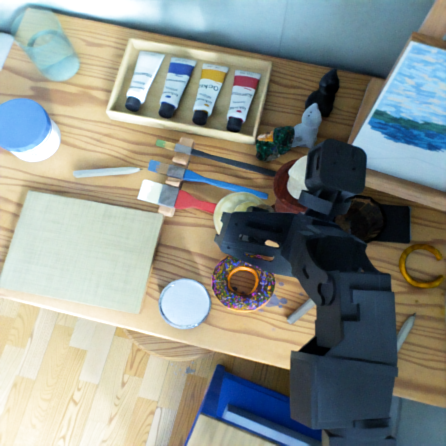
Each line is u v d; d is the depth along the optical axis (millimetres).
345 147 387
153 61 821
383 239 738
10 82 833
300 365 309
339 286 313
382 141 627
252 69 823
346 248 362
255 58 834
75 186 782
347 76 821
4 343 1441
